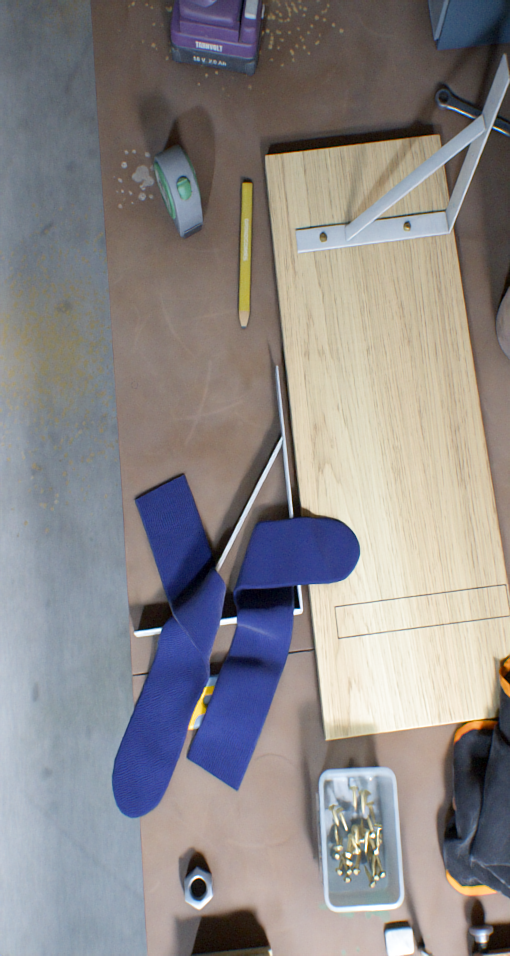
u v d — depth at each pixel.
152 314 1.081
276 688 0.985
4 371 2.019
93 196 2.118
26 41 2.208
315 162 1.108
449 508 1.013
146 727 0.970
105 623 1.897
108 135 1.134
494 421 1.056
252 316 1.082
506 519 1.030
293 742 0.972
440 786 0.964
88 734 1.847
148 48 1.162
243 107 1.145
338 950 0.928
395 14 1.178
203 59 1.143
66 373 2.020
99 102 1.144
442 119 1.145
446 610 0.987
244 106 1.145
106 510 1.951
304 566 0.985
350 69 1.159
